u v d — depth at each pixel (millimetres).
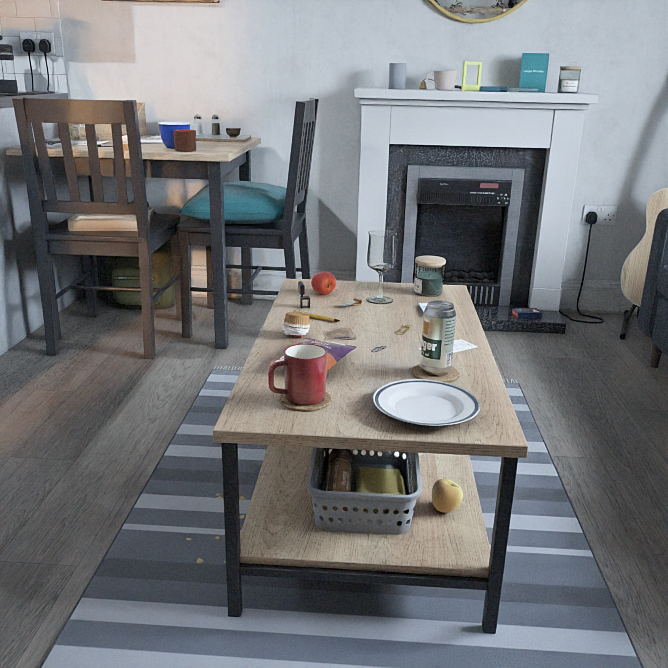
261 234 2726
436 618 1426
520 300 3236
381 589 1503
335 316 1860
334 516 1443
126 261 3138
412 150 3038
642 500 1852
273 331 1743
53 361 2641
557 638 1382
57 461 1973
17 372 2539
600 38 2941
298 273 3362
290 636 1372
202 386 2447
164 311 3211
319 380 1335
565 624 1418
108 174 2592
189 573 1538
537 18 2931
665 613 1462
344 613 1434
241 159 2990
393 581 1364
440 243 3238
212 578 1524
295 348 1377
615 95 3013
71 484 1866
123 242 2573
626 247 3233
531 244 3144
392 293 2065
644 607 1477
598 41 2945
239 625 1397
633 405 2390
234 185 2857
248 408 1343
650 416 2315
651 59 2956
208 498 1808
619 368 2692
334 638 1370
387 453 1763
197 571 1544
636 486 1915
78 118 2367
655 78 2980
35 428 2150
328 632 1384
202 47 3055
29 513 1742
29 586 1498
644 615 1455
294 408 1337
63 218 3167
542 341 2950
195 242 2773
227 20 3012
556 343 2931
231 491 1315
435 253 3256
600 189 3151
